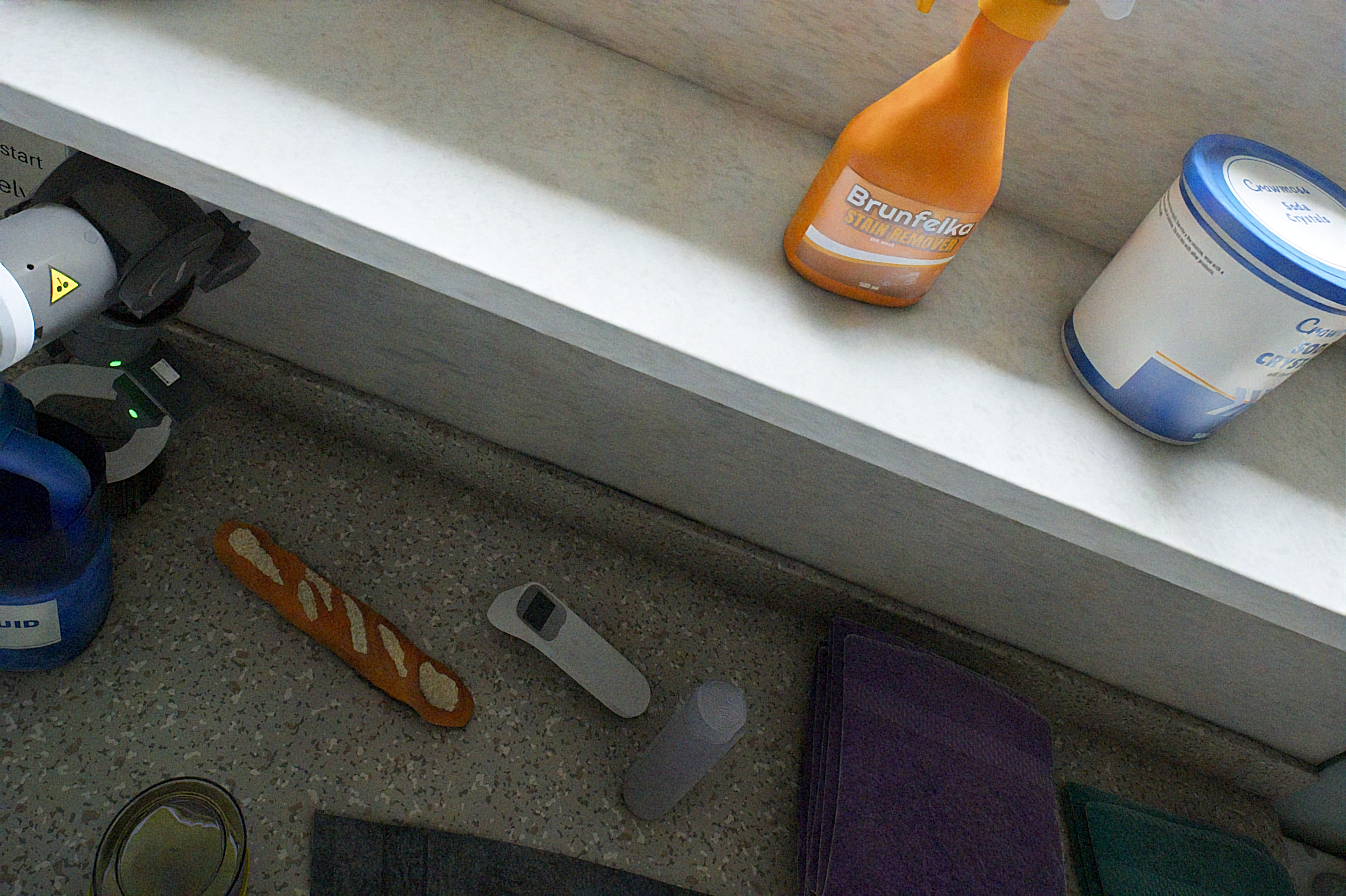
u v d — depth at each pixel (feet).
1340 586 1.564
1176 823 2.828
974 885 2.347
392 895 2.183
